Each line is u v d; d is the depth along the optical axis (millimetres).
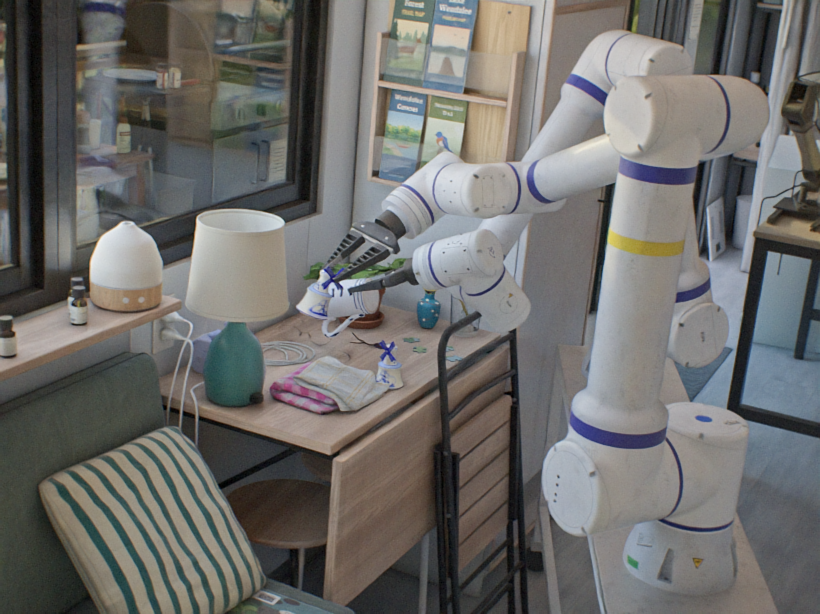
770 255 5450
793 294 5468
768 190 5373
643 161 1927
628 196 1957
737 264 6754
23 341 2194
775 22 6988
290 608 2444
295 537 2716
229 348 2543
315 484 2956
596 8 3171
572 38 3075
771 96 6300
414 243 3231
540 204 2470
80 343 2227
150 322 2631
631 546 2287
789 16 6137
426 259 2679
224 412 2553
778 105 6283
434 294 3099
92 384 2389
